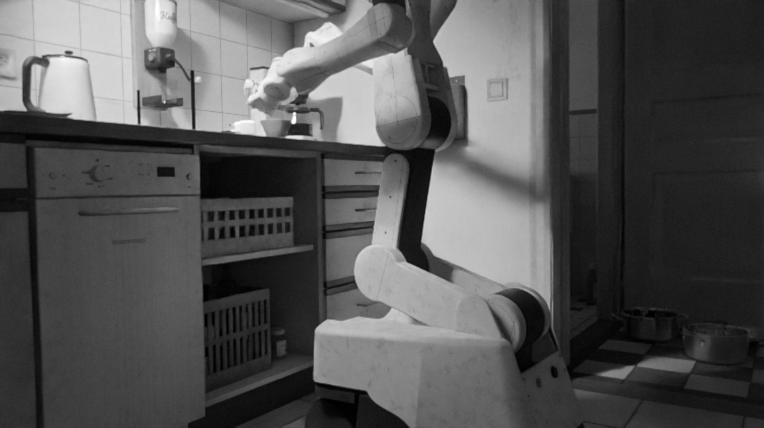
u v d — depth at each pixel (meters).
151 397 1.573
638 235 3.229
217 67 2.505
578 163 4.114
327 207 2.183
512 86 2.320
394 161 1.687
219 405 1.865
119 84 2.139
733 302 3.005
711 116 3.026
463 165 2.443
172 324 1.624
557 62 2.287
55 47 1.950
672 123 3.122
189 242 1.668
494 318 1.469
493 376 1.418
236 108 2.594
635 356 2.646
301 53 1.552
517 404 1.402
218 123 2.513
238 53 2.600
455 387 1.433
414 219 1.727
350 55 1.466
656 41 3.153
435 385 1.444
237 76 2.597
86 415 1.427
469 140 2.425
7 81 1.832
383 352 1.508
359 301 2.353
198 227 1.693
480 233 2.416
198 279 1.695
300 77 1.563
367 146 2.350
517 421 1.392
